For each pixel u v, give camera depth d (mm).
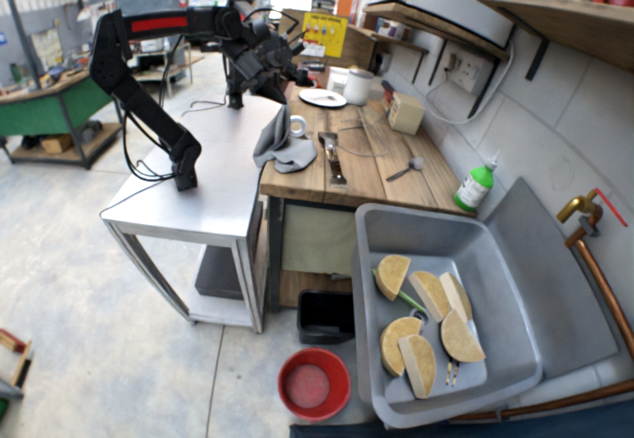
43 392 498
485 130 587
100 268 1078
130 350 845
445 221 539
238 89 823
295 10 1766
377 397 257
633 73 146
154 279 653
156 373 816
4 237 902
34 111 1068
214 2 4904
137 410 664
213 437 690
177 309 868
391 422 233
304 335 868
